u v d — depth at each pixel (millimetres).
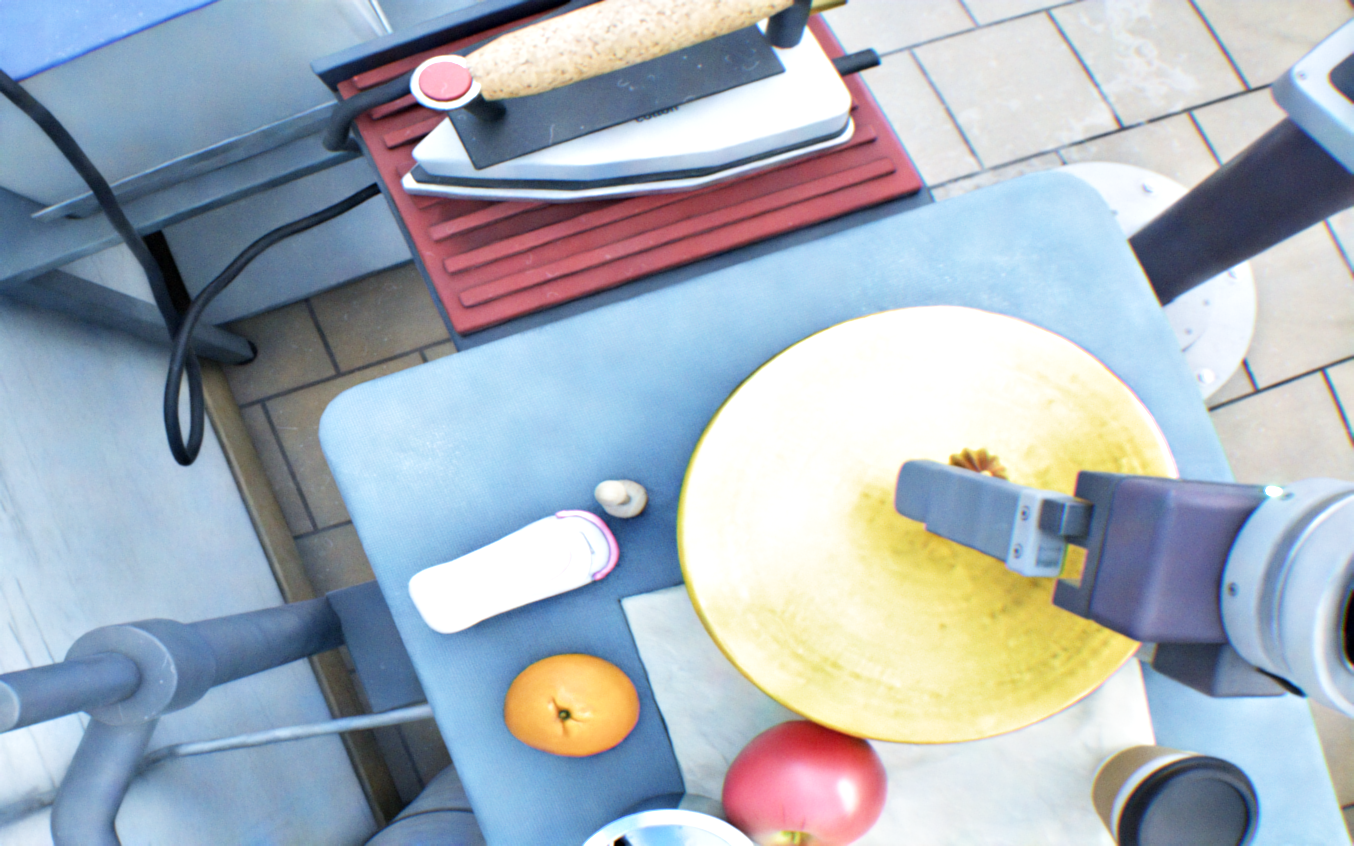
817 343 522
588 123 579
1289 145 737
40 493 1098
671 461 621
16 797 863
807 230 637
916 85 1430
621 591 625
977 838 558
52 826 573
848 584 511
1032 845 549
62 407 1213
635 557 624
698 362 620
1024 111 1386
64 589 1062
